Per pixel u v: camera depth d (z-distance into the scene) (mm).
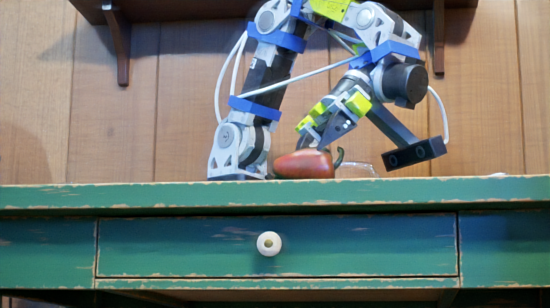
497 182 1126
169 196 1186
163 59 1902
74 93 1915
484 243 1164
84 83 1917
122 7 1841
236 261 1205
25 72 1944
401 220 1184
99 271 1230
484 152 1758
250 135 1492
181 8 1845
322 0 1428
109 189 1201
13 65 1952
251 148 1497
